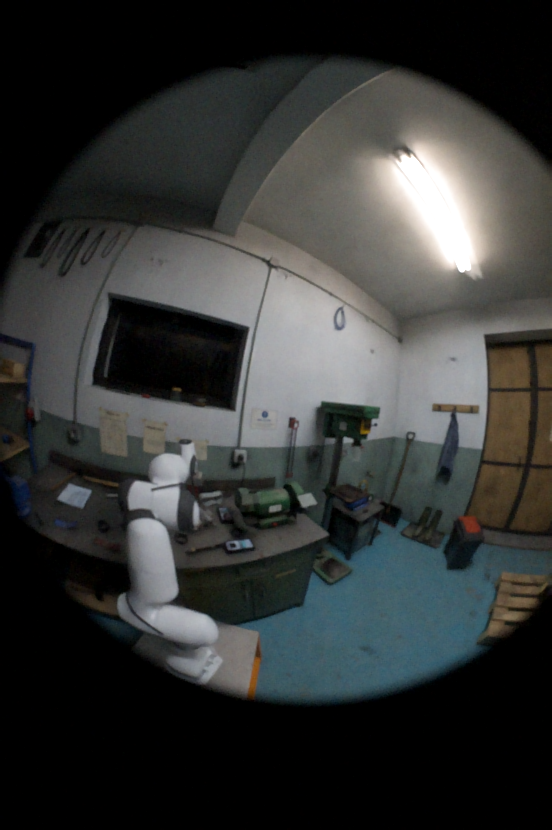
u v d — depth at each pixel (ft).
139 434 2.524
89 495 1.116
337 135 1.291
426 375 7.235
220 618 1.074
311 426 5.079
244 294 3.965
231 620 1.166
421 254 4.077
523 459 3.472
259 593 1.655
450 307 6.178
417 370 7.641
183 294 3.101
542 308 2.673
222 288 3.633
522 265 2.236
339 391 5.766
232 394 4.325
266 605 1.665
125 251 2.046
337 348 5.758
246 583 1.582
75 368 1.587
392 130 0.892
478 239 2.561
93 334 1.871
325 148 1.640
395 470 7.520
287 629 1.373
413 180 1.809
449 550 3.197
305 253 5.084
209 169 1.897
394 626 1.169
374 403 6.959
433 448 6.330
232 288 3.778
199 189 2.405
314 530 2.589
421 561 3.389
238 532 2.189
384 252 4.487
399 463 7.455
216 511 2.591
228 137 1.173
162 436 2.830
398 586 2.560
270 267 4.364
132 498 0.719
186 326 3.656
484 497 4.455
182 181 1.982
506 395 4.785
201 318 3.666
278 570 1.939
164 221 2.487
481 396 5.049
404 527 5.676
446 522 4.733
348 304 6.104
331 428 4.740
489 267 3.216
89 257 1.384
